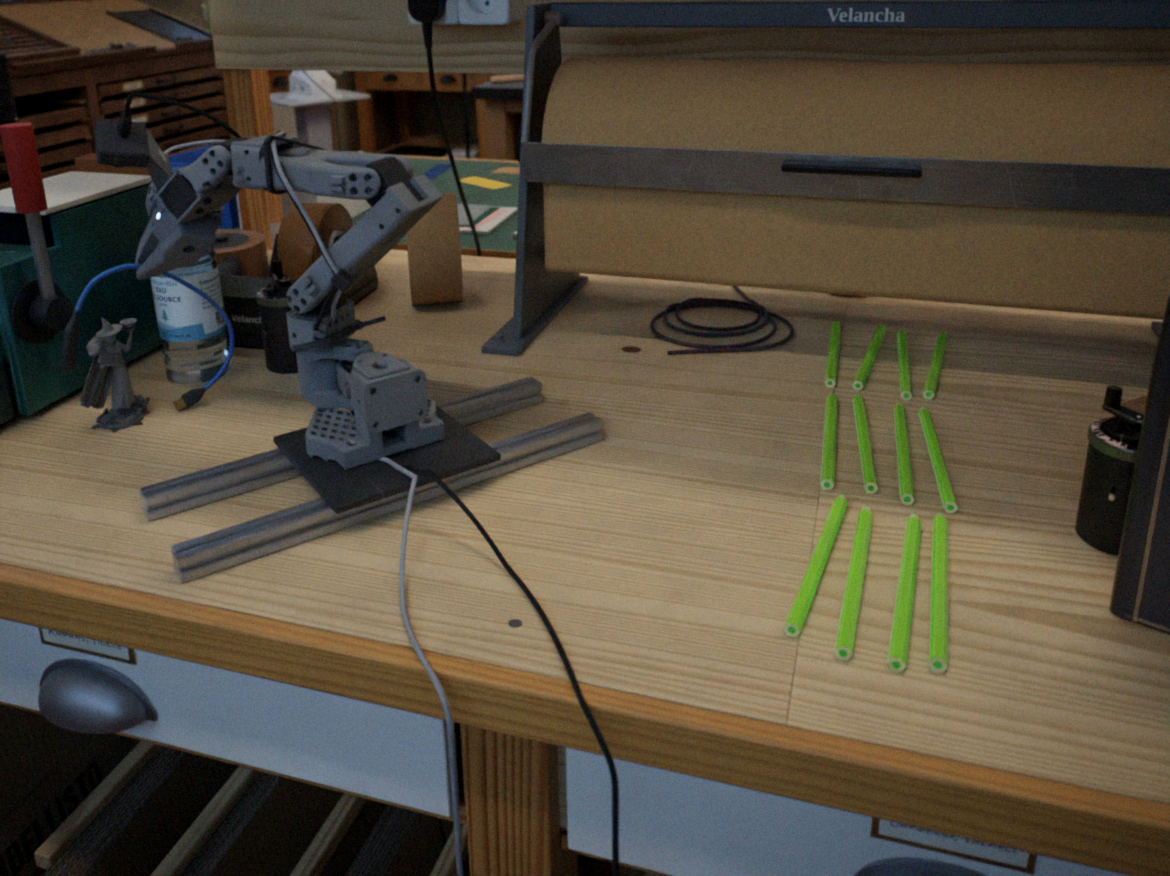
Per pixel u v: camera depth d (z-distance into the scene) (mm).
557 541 705
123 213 991
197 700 689
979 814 497
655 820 596
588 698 555
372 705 639
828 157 897
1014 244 882
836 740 522
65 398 953
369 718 644
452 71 1246
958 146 876
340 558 690
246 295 1042
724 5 1006
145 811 975
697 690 560
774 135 924
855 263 929
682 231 972
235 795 974
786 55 1118
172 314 946
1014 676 566
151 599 649
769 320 1119
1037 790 489
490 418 894
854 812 520
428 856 1034
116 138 767
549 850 630
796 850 571
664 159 944
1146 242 849
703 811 583
